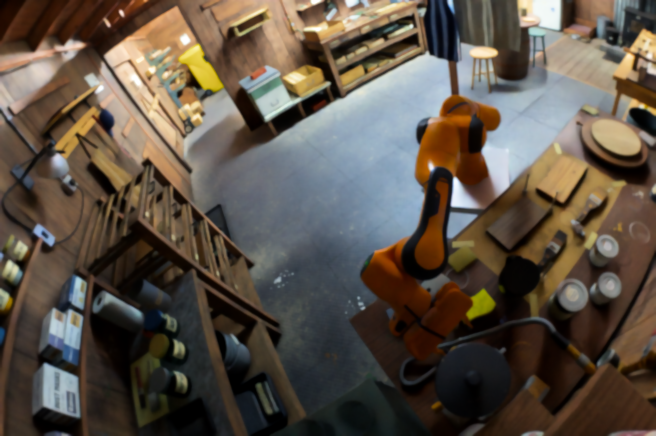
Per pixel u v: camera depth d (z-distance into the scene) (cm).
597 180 80.2
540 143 207.0
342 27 315.4
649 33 132.9
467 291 75.9
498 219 85.8
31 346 48.4
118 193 134.5
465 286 77.2
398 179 235.8
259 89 317.1
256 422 107.1
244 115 380.9
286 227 241.3
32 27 96.9
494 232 83.4
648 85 96.3
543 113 229.2
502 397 24.4
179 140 451.1
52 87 123.2
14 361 38.2
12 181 70.9
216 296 125.8
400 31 359.2
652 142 75.2
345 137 304.8
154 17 249.2
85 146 147.5
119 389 74.6
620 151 76.8
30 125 93.8
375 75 377.1
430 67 360.4
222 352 141.0
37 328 55.2
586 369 36.0
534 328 60.9
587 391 12.4
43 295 66.0
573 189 82.6
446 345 63.8
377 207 222.9
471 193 117.0
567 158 90.1
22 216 71.3
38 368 46.1
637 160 72.7
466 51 366.3
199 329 91.7
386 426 55.0
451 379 28.1
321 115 358.6
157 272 126.1
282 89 332.1
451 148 64.6
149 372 81.3
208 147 421.3
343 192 247.3
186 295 105.4
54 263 80.2
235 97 360.0
